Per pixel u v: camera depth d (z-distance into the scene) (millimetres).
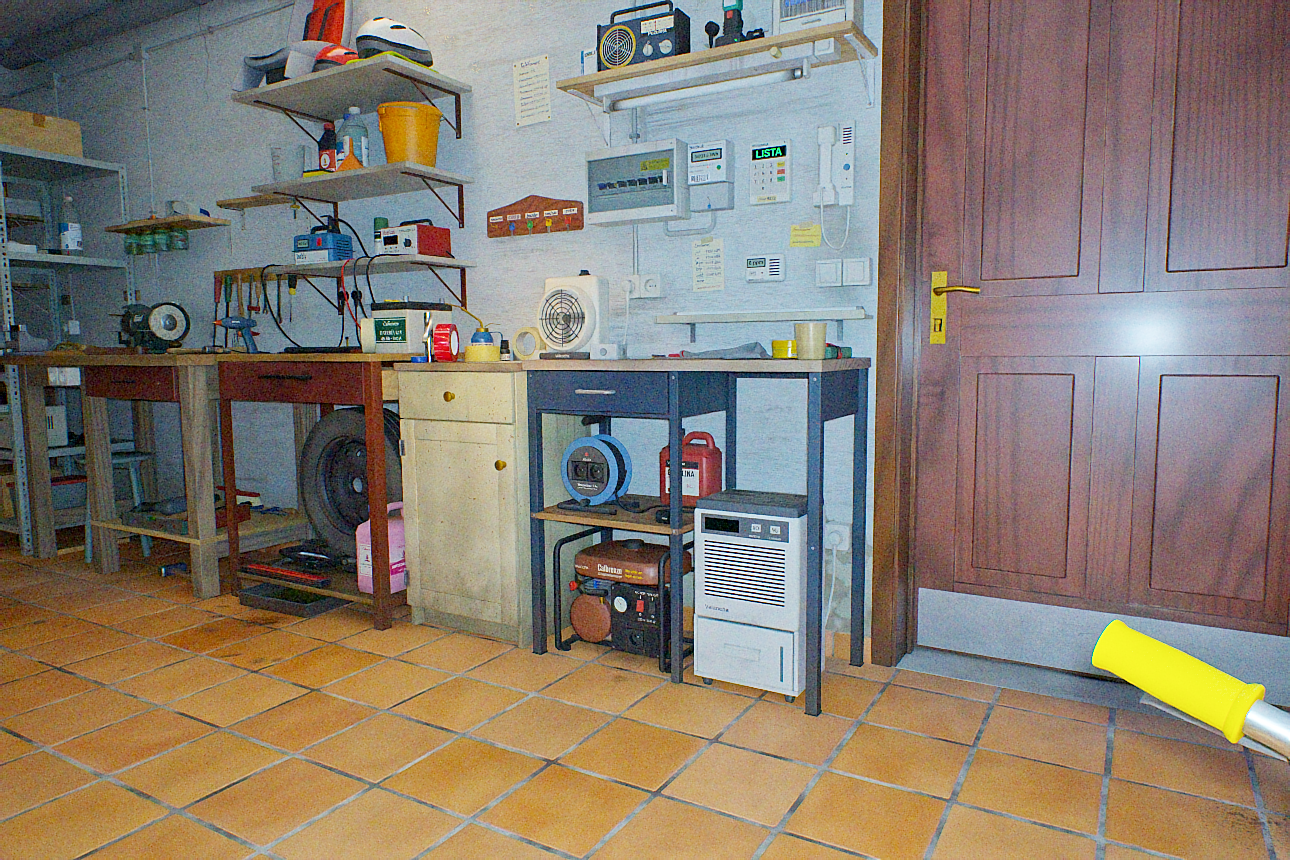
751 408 2482
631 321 2665
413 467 2630
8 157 3800
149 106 3879
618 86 2381
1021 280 2236
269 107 3077
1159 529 2119
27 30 4180
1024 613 2295
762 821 1581
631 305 2659
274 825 1582
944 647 2413
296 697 2166
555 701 2126
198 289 3815
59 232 3978
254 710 2087
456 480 2548
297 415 3367
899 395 2259
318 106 3069
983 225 2264
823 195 2249
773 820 1585
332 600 2883
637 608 2312
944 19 2261
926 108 2300
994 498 2313
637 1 2550
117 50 3968
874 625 2340
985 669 2310
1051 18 2138
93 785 1733
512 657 2431
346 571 2860
